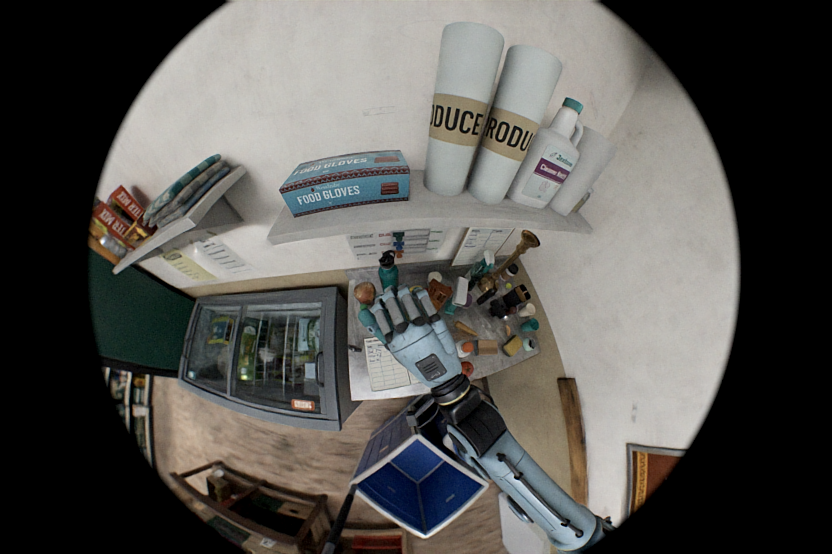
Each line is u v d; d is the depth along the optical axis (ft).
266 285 2.134
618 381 0.671
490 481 1.995
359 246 1.734
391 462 2.118
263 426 2.288
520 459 0.322
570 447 0.852
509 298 2.148
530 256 2.253
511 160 0.629
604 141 0.417
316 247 1.651
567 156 0.573
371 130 0.779
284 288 2.331
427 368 0.630
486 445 0.415
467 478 1.391
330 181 0.614
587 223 1.082
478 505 1.498
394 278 1.703
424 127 0.810
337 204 0.735
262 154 0.662
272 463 1.660
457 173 0.758
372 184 0.691
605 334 0.978
